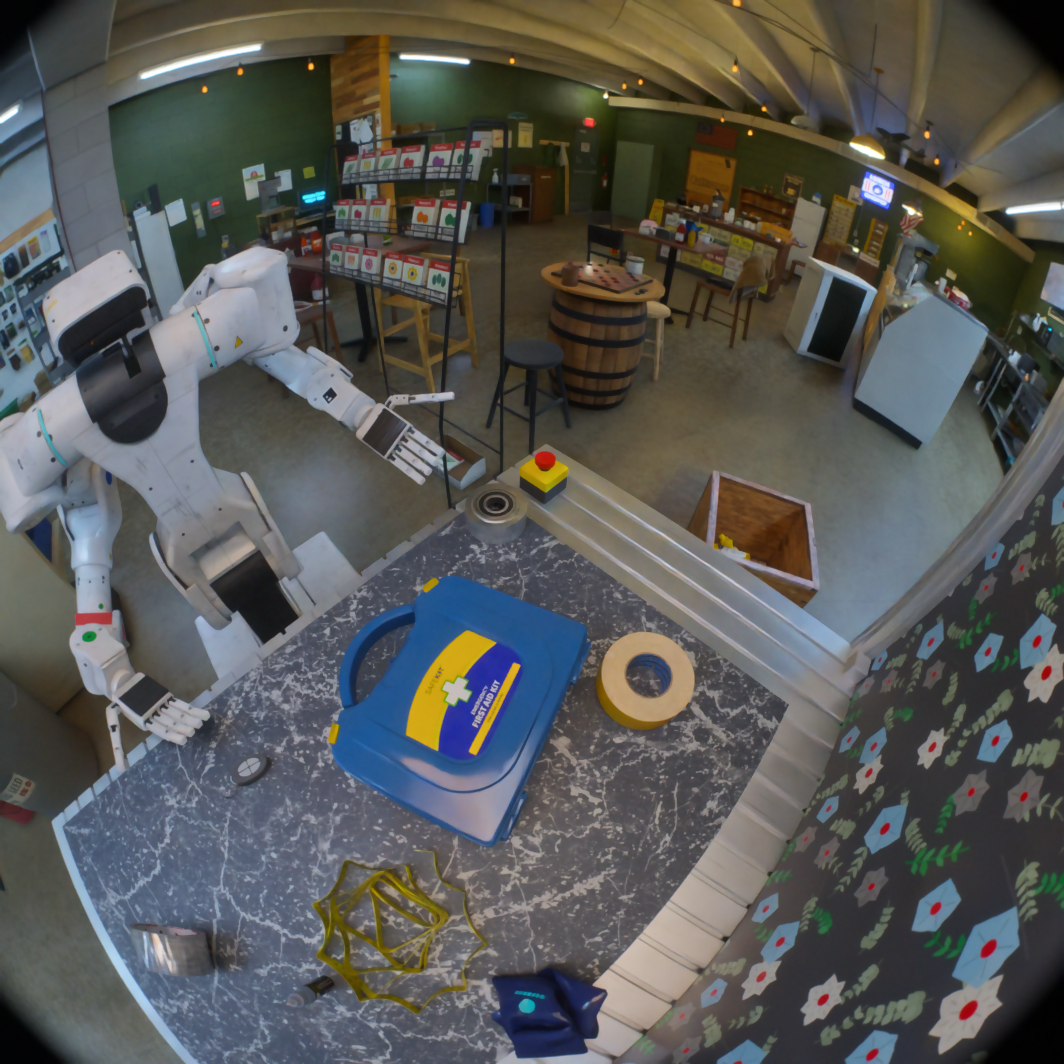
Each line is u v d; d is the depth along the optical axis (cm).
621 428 229.6
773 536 158.5
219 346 42.0
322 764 49.9
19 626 77.9
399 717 46.4
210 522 56.6
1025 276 273.3
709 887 40.0
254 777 45.8
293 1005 20.7
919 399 228.4
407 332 307.6
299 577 114.5
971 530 37.5
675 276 460.9
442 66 378.3
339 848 42.5
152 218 242.1
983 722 21.8
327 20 178.5
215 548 63.1
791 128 439.0
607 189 798.1
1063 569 17.6
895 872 20.2
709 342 322.9
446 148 102.8
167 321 37.1
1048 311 212.6
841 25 92.8
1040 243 200.4
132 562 156.4
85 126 64.1
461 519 80.3
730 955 30.8
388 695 48.3
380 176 122.6
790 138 469.2
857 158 393.3
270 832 42.2
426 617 55.9
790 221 591.6
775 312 415.4
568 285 184.0
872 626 58.1
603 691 55.7
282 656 60.1
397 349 287.4
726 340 330.8
